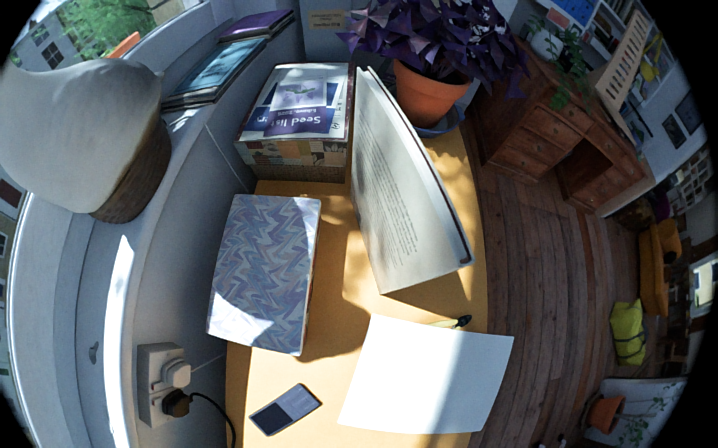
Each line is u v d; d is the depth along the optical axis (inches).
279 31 14.05
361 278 14.12
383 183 7.63
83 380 4.13
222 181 16.07
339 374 11.94
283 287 11.17
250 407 10.84
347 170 17.01
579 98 17.92
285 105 12.98
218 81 10.05
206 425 12.70
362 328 13.00
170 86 11.48
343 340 12.74
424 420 10.37
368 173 9.27
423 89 13.53
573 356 28.23
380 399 11.08
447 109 15.80
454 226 4.46
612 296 31.87
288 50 21.13
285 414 10.56
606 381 19.63
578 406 21.20
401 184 6.03
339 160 13.58
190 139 10.02
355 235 15.15
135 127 5.52
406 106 16.74
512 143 36.35
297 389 11.26
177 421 9.11
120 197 6.11
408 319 13.13
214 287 11.08
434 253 5.00
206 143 12.93
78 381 3.93
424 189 4.76
